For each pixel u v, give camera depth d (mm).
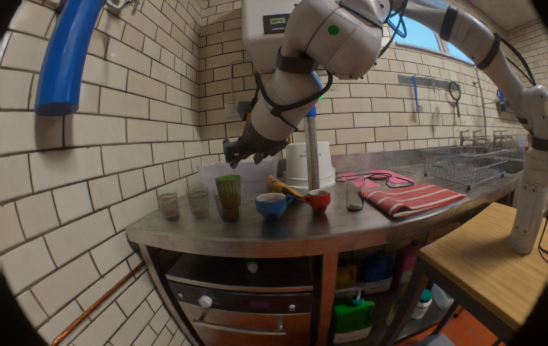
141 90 534
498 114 850
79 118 277
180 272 461
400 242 1031
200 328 458
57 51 114
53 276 108
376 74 948
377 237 347
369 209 454
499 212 238
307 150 579
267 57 786
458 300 132
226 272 483
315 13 136
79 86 196
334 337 495
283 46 175
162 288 432
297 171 744
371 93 962
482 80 845
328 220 429
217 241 371
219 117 1032
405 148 976
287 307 412
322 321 405
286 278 449
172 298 454
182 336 476
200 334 464
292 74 199
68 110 195
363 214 431
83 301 161
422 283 251
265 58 795
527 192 96
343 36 140
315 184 579
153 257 436
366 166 988
